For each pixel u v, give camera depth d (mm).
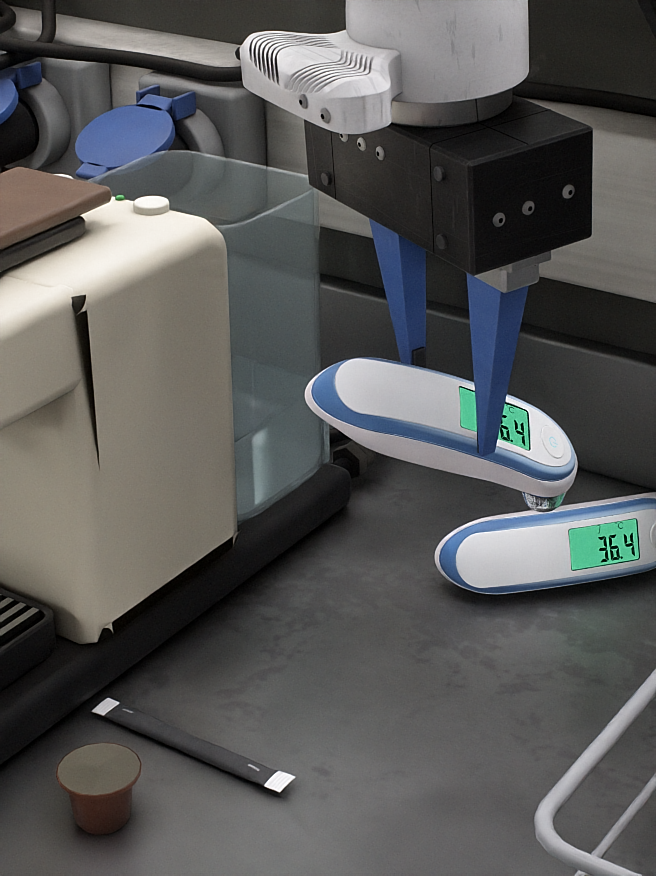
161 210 818
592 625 892
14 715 782
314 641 881
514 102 725
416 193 709
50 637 811
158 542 838
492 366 750
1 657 784
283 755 799
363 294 1082
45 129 1065
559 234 708
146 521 826
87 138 986
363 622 896
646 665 860
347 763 793
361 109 656
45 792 777
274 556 935
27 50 1039
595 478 1032
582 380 1014
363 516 994
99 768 746
